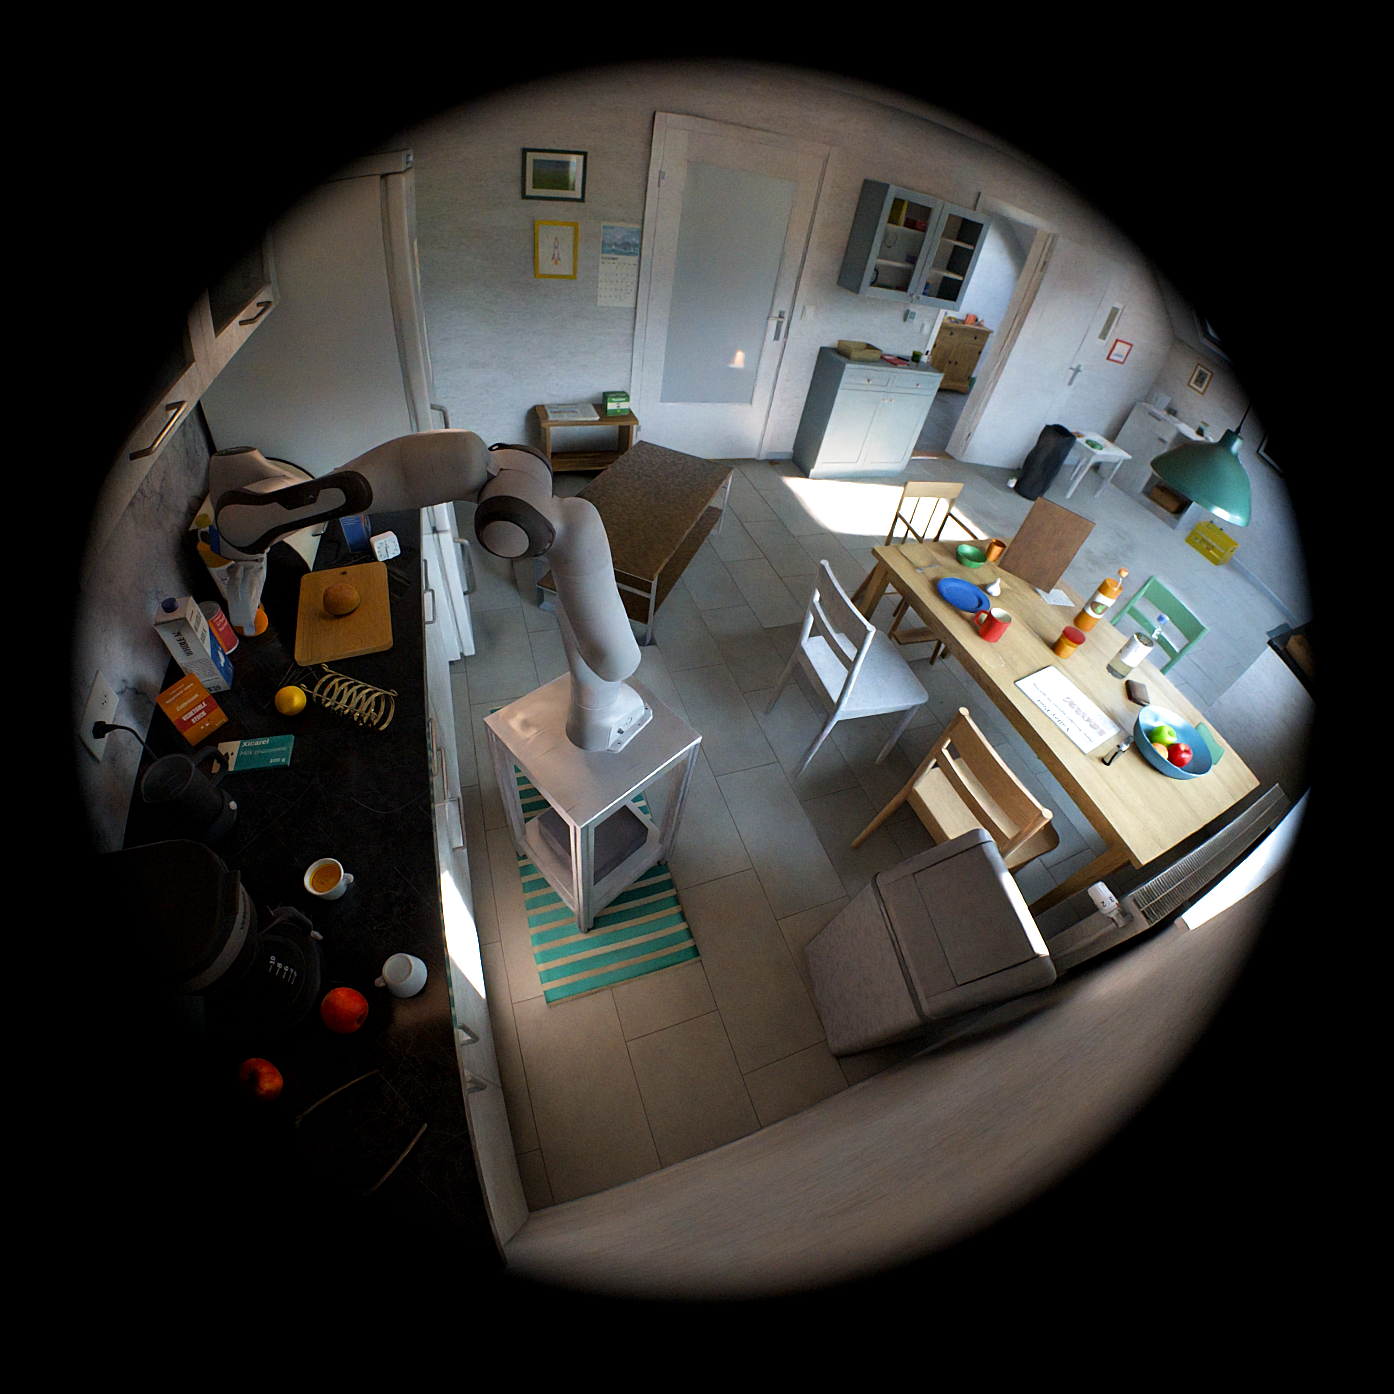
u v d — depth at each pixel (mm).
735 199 2882
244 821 921
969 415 4724
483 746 2154
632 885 1860
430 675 1632
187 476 1275
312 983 738
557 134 2358
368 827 960
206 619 1090
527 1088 1414
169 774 838
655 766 1304
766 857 2007
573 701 1232
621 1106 1419
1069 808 2354
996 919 1102
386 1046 734
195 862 557
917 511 4090
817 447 4001
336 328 1339
